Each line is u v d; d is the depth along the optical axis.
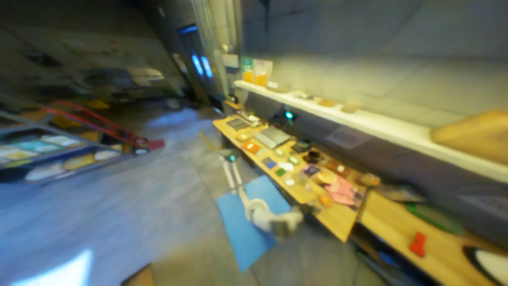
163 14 1.744
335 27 0.490
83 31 2.293
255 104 1.390
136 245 0.955
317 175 0.703
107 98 3.239
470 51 0.323
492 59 0.309
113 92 3.218
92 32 2.357
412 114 0.480
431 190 0.596
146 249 0.940
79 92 2.858
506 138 0.276
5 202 1.150
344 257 0.969
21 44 2.048
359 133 0.686
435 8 0.322
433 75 0.388
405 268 0.769
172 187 1.375
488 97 0.343
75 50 2.397
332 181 0.667
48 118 1.040
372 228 0.563
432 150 0.356
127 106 3.154
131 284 0.795
